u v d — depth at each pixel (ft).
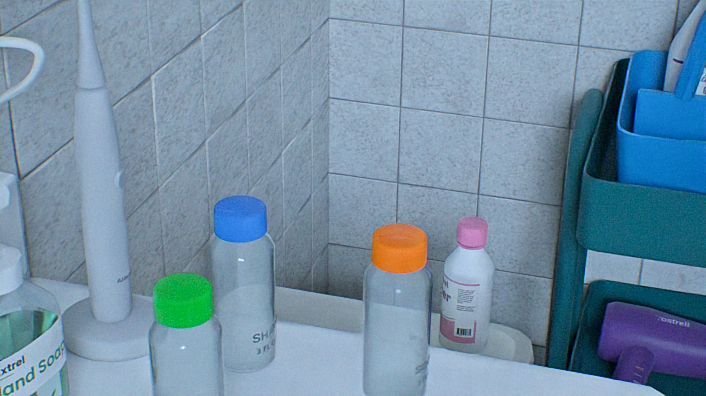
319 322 4.000
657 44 4.699
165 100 3.566
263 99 4.405
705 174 3.771
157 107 3.518
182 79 3.665
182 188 3.787
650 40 4.700
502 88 4.964
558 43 4.819
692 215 3.695
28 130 2.835
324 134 5.236
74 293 2.727
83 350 2.487
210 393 2.399
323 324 3.990
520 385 2.438
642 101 4.118
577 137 4.082
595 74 4.824
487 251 5.320
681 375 4.910
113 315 2.505
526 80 4.919
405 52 5.018
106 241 2.425
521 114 4.990
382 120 5.187
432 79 5.036
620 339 4.882
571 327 4.887
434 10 4.901
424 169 5.232
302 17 4.707
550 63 4.858
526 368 2.492
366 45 5.055
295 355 2.521
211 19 3.818
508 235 5.255
